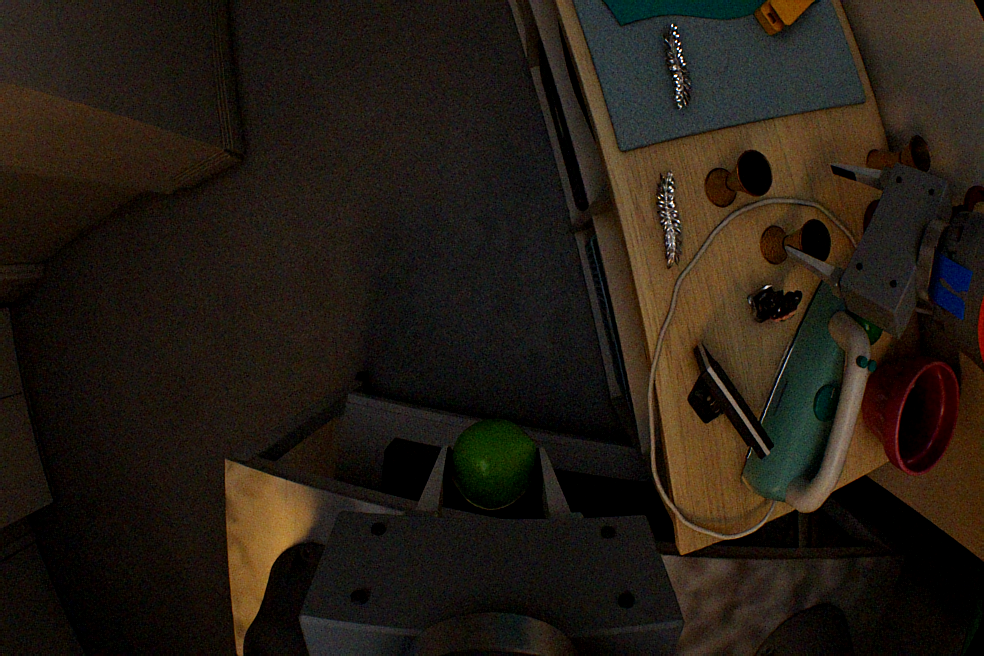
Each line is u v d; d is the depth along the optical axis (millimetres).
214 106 1401
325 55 1490
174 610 1759
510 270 1477
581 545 195
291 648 596
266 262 1564
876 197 549
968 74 318
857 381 445
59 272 1700
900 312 297
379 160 1496
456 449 284
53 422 1775
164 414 1666
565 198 1380
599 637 152
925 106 426
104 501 1760
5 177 934
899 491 637
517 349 1492
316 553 773
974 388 422
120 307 1659
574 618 159
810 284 575
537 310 1477
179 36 1218
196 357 1626
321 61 1493
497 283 1484
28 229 1321
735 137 573
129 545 1761
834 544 1211
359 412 1333
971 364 427
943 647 575
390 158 1492
